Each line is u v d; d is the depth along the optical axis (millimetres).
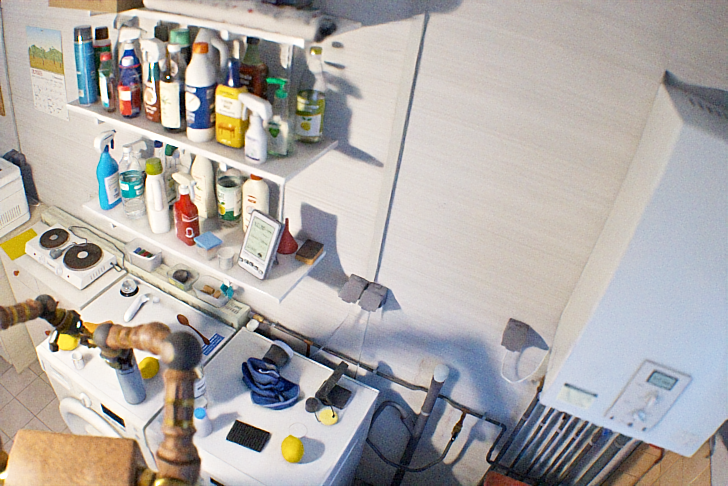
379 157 1426
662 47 950
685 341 896
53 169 2228
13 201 2144
